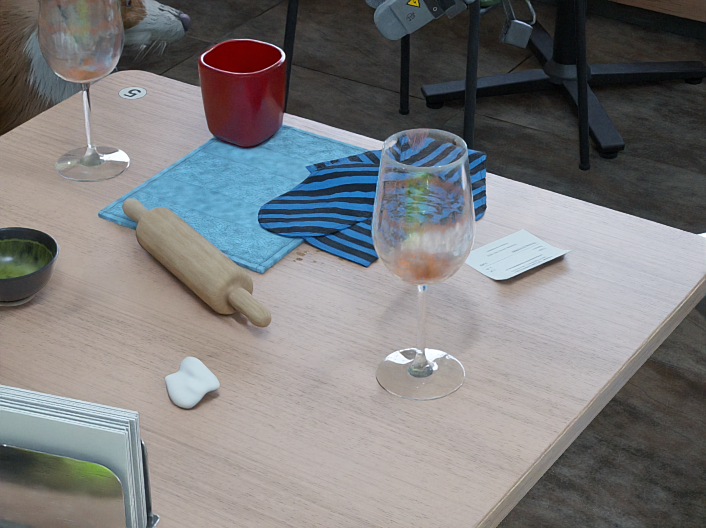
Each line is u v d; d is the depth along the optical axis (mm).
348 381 1429
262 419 1386
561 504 2477
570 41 3489
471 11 2828
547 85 3536
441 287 1549
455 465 1336
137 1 2642
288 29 3054
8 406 1231
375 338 1482
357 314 1513
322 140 1775
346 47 3768
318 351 1466
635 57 3722
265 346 1472
